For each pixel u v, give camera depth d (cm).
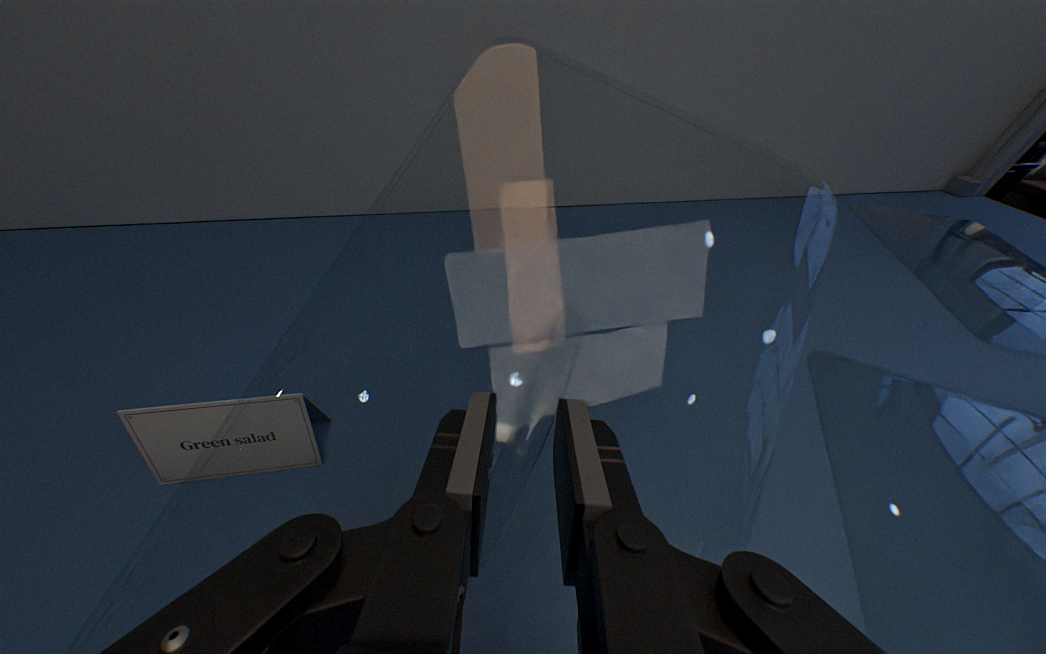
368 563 5.8
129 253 38.2
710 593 5.6
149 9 31.5
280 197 43.8
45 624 16.6
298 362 28.6
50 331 29.6
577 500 6.7
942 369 31.7
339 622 5.4
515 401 26.9
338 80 37.4
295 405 20.5
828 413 27.6
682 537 20.7
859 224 52.9
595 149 47.7
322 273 37.4
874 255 46.3
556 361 30.1
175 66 34.2
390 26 35.4
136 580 17.9
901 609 18.7
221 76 35.4
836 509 22.3
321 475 22.2
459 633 6.2
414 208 48.0
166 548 19.0
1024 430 27.4
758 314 36.1
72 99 34.3
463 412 9.6
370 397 26.5
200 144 38.7
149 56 33.4
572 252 43.0
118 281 34.8
